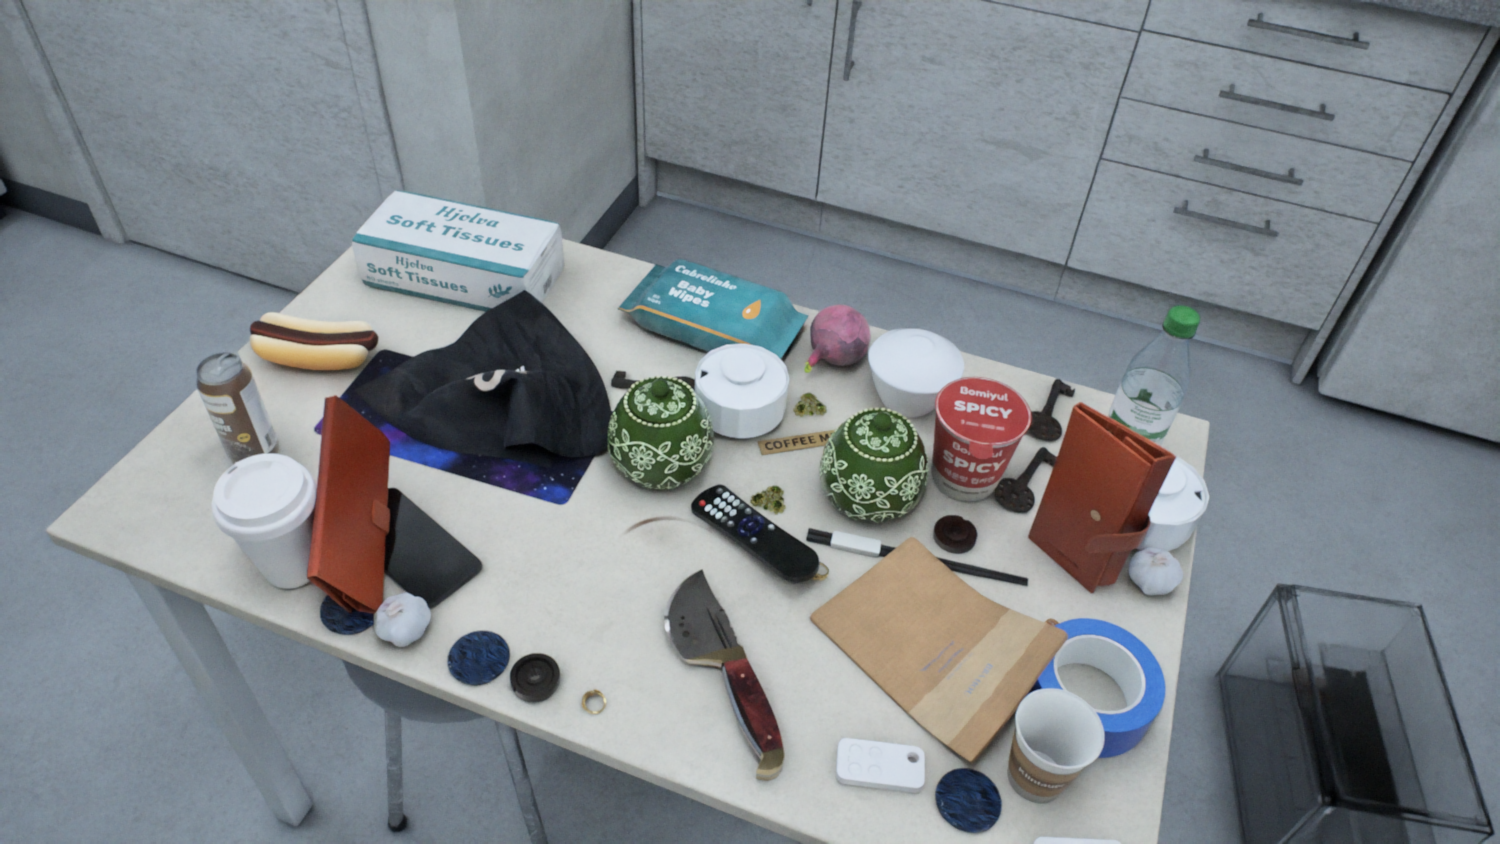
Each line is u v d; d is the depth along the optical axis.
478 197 2.039
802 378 1.306
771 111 2.429
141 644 1.831
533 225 1.374
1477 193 1.930
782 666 1.032
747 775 0.955
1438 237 2.007
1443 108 1.931
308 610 1.052
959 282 2.600
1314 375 2.425
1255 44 1.965
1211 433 2.285
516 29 1.967
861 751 0.964
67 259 2.517
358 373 1.279
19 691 1.762
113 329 2.361
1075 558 1.102
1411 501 2.177
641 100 2.538
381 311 1.357
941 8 2.132
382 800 1.663
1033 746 0.975
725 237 2.683
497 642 1.029
